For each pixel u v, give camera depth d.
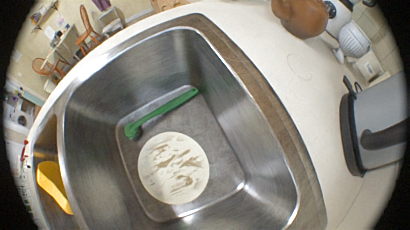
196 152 0.291
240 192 0.252
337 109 0.135
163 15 0.211
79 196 0.099
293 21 0.156
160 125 0.325
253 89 0.142
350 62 0.192
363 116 0.077
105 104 0.246
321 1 0.089
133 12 1.638
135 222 0.184
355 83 0.154
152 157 0.289
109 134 0.284
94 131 0.225
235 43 0.168
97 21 1.286
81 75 0.161
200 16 0.196
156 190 0.257
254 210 0.159
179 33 0.200
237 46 0.164
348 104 0.120
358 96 0.096
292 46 0.178
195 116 0.333
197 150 0.290
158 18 0.207
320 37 0.210
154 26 0.189
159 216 0.241
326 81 0.154
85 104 0.197
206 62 0.217
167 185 0.268
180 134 0.298
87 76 0.160
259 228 0.110
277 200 0.135
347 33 0.110
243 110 0.169
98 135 0.235
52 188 0.097
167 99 0.350
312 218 0.081
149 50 0.204
